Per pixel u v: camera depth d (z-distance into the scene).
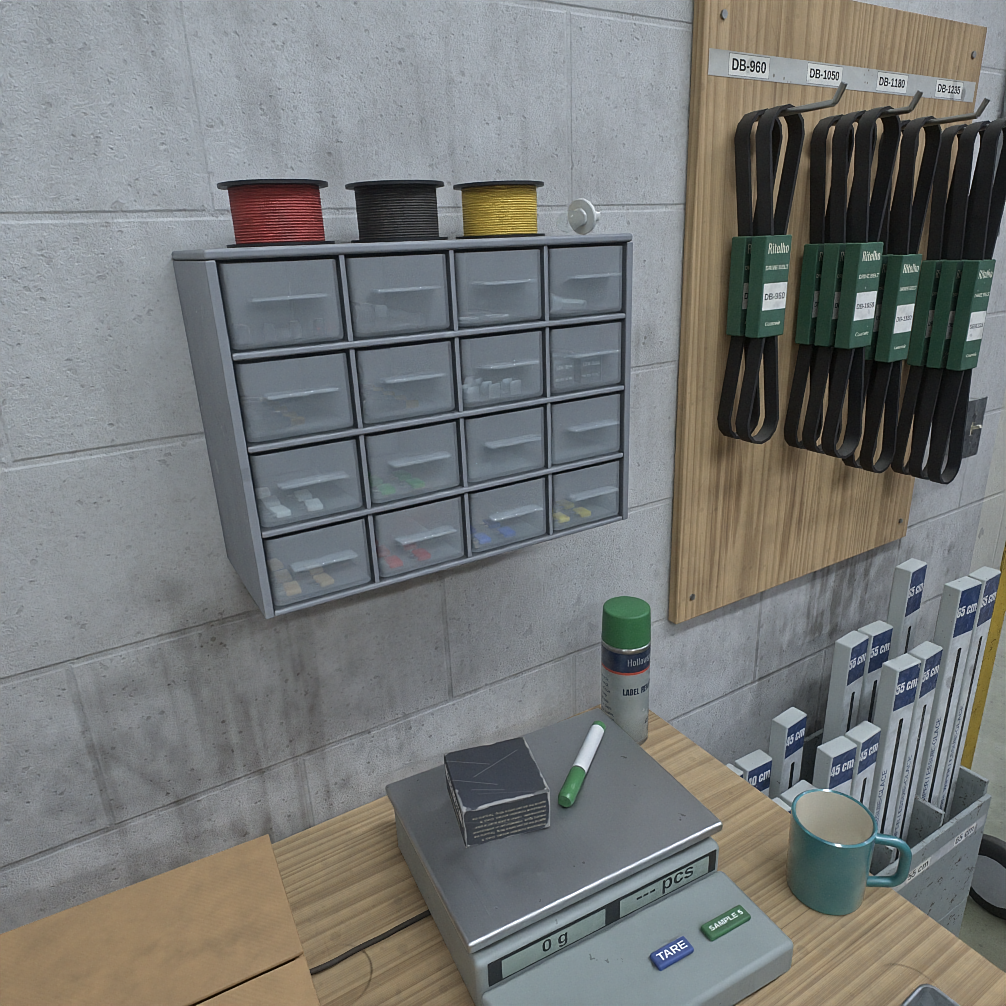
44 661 0.689
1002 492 1.617
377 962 0.720
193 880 0.607
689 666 1.203
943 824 1.429
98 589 0.696
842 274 0.998
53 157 0.589
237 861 0.624
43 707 0.699
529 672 1.019
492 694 0.994
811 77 0.960
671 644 1.164
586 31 0.800
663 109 0.880
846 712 1.285
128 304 0.645
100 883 0.777
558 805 0.778
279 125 0.668
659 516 1.069
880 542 1.367
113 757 0.747
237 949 0.546
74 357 0.634
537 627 1.004
